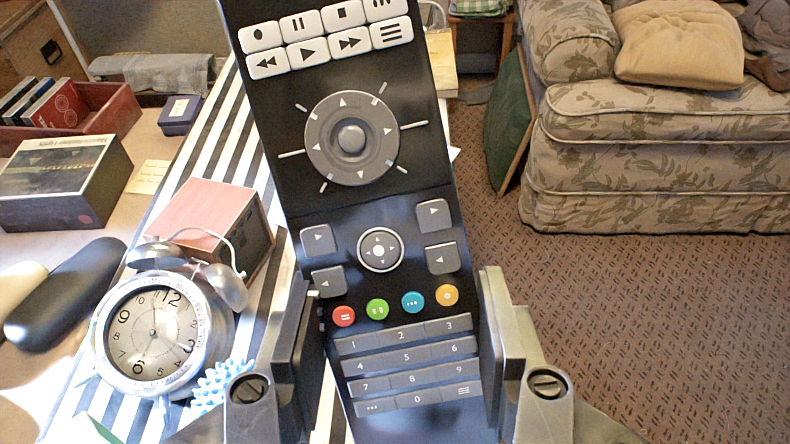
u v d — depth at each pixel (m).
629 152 1.313
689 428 1.151
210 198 0.504
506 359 0.124
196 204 0.500
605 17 1.295
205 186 0.517
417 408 0.167
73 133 0.742
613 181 1.387
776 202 1.404
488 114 1.788
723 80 1.143
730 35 1.150
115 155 0.720
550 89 1.297
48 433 0.439
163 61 1.906
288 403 0.126
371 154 0.141
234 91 0.793
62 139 0.725
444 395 0.164
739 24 1.330
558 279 1.453
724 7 1.481
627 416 1.180
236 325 0.504
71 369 0.483
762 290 1.381
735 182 1.363
